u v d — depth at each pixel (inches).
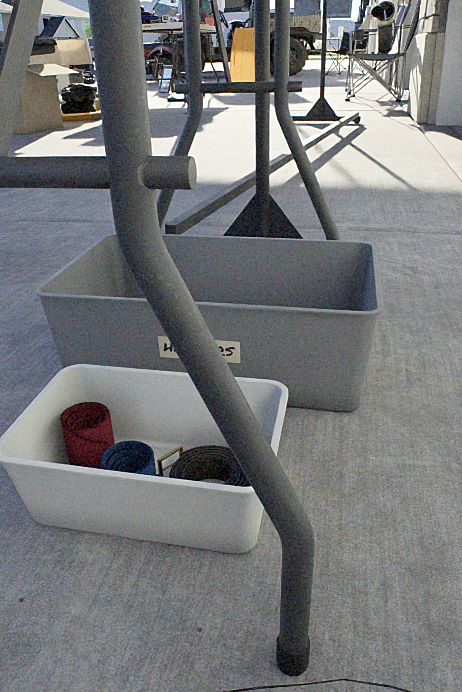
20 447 24.42
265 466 14.35
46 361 37.99
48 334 41.62
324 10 136.68
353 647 19.20
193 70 36.32
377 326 41.18
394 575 21.83
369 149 110.30
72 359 33.57
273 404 27.02
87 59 217.37
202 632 19.92
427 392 33.26
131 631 20.02
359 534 23.78
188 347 12.99
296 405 32.01
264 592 21.36
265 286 40.41
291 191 79.76
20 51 13.10
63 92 175.71
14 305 46.63
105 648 19.44
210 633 19.88
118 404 29.04
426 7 142.61
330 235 39.74
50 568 22.62
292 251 38.94
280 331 29.56
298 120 150.35
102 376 28.60
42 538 24.06
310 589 16.51
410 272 50.61
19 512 25.47
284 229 52.31
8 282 51.41
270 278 40.08
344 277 38.93
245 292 40.91
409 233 60.93
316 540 23.57
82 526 23.98
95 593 21.51
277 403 26.75
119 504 22.49
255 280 40.37
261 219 51.74
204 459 26.39
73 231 65.34
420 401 32.46
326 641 19.45
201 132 139.23
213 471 26.76
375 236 60.26
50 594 21.49
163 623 20.29
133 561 22.86
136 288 42.60
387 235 60.47
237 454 14.29
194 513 21.84
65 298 30.99
